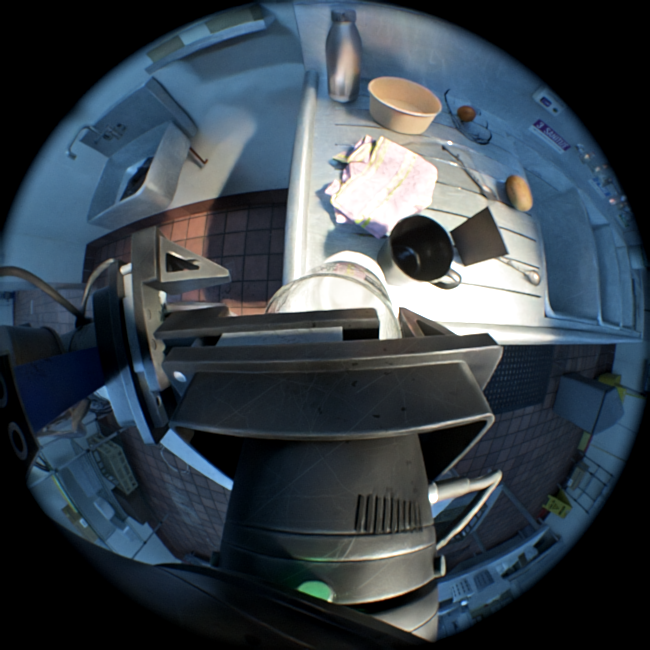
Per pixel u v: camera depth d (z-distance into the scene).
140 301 0.085
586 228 0.277
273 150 0.683
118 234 1.202
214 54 0.159
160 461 1.421
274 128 0.546
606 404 0.480
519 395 1.168
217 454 0.064
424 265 0.305
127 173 0.474
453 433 0.057
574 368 1.105
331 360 0.052
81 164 0.303
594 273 0.288
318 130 0.314
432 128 0.295
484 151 0.289
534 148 0.259
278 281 1.215
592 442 0.948
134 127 0.287
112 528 0.842
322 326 0.068
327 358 0.053
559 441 1.173
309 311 0.072
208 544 1.545
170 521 1.553
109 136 0.245
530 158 0.299
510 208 0.301
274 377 0.054
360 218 0.300
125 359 0.082
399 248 0.320
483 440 1.224
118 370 0.083
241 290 1.232
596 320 0.291
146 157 0.460
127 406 0.084
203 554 1.607
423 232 0.257
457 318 0.333
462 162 0.287
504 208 0.303
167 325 0.075
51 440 0.606
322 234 0.335
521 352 1.143
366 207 0.293
